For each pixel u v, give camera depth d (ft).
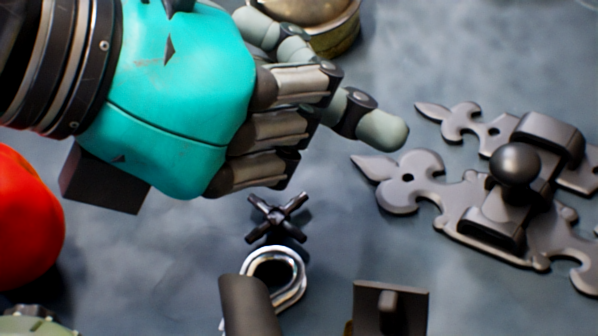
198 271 1.890
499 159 1.818
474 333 1.785
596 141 1.972
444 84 2.070
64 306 1.874
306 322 1.821
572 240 1.847
